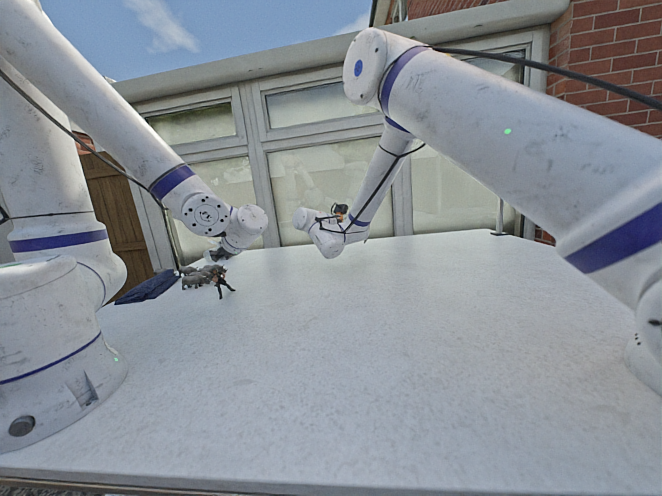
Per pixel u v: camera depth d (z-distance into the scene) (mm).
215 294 877
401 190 1590
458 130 336
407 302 649
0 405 347
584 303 544
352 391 384
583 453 263
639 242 206
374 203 801
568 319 495
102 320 766
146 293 913
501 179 307
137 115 444
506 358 412
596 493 229
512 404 329
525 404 327
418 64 385
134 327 692
